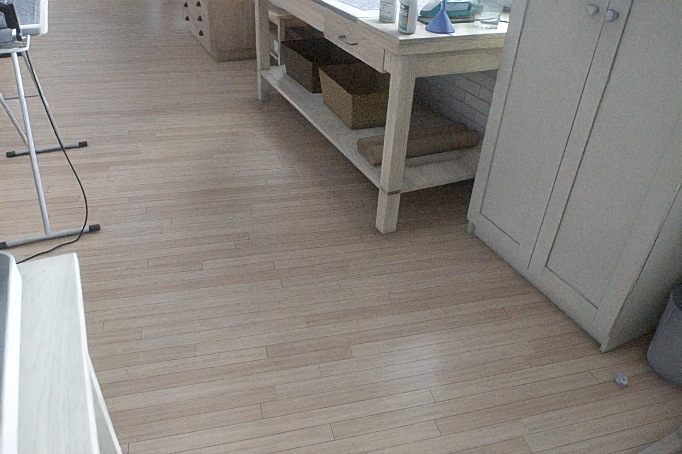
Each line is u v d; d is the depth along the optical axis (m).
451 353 1.773
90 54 4.340
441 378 1.681
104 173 2.674
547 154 1.832
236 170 2.771
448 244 2.307
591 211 1.719
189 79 3.927
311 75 3.087
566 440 1.509
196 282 2.009
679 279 1.772
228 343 1.759
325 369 1.688
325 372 1.678
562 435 1.523
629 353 1.811
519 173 1.990
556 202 1.840
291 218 2.415
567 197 1.790
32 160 2.205
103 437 1.034
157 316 1.845
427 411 1.573
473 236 2.369
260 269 2.095
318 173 2.790
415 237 2.339
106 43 4.629
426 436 1.501
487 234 2.229
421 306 1.962
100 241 2.192
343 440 1.477
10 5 1.556
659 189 1.475
